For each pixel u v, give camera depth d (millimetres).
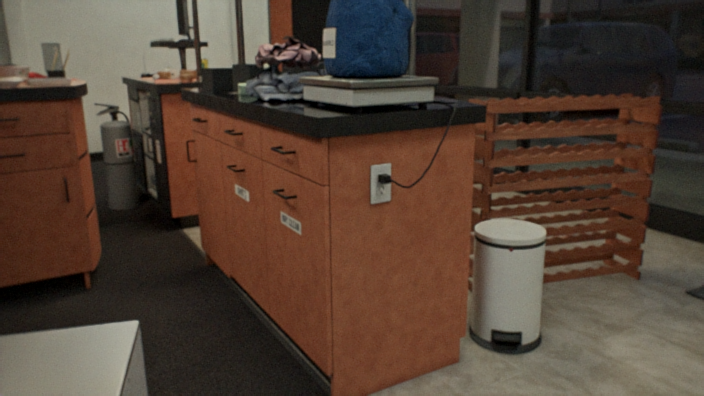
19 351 1086
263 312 2364
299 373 1922
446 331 1917
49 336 1143
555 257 2541
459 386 1839
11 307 2443
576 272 2595
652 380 1863
